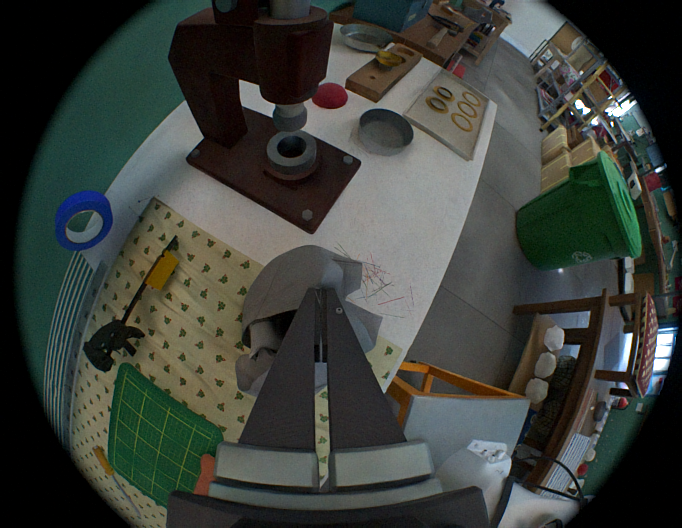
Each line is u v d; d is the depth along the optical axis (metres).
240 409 0.285
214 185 0.335
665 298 0.884
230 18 0.095
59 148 0.136
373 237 0.362
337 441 0.053
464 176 0.418
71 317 0.238
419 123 0.404
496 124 1.704
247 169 0.326
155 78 0.245
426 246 0.375
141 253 0.295
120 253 0.286
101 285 0.269
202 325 0.298
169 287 0.297
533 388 0.996
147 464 0.221
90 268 0.265
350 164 0.354
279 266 0.250
